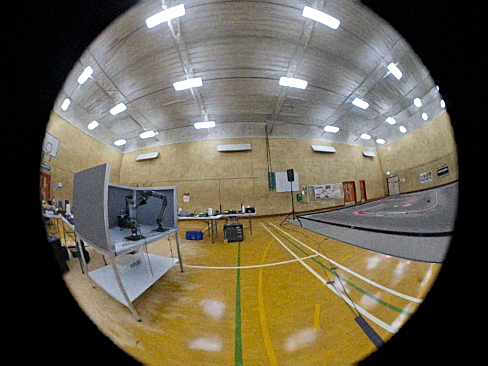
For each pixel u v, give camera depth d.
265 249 2.713
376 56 1.972
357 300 0.587
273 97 7.154
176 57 3.494
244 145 9.265
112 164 7.312
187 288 1.176
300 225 4.891
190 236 3.514
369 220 3.234
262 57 4.273
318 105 7.601
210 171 9.015
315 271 1.456
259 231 4.615
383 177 10.115
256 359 0.262
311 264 1.696
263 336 0.512
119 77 2.849
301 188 9.262
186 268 1.728
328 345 0.236
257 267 1.872
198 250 2.666
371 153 10.285
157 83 4.503
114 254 0.500
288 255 2.230
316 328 0.476
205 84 5.674
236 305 0.955
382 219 2.786
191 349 0.287
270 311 0.836
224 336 0.509
